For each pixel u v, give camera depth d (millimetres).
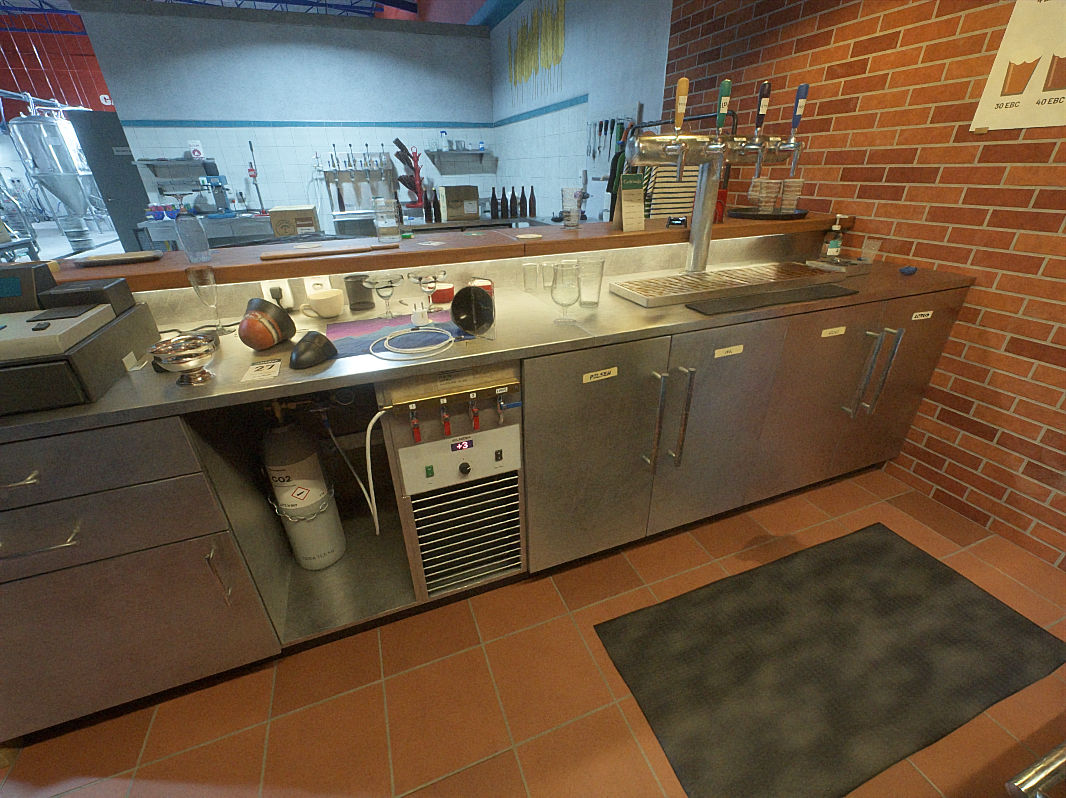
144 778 1117
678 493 1610
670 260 1906
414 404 1087
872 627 1429
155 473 958
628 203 1710
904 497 1977
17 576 948
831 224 2008
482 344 1158
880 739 1153
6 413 864
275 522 1466
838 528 1820
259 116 5387
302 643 1389
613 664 1346
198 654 1186
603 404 1314
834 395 1692
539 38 4578
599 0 3533
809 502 1962
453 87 5955
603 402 1311
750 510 1925
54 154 10689
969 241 1686
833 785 1071
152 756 1159
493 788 1084
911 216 1845
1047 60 1423
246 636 1215
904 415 1929
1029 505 1662
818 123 2127
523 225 5934
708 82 2686
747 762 1115
